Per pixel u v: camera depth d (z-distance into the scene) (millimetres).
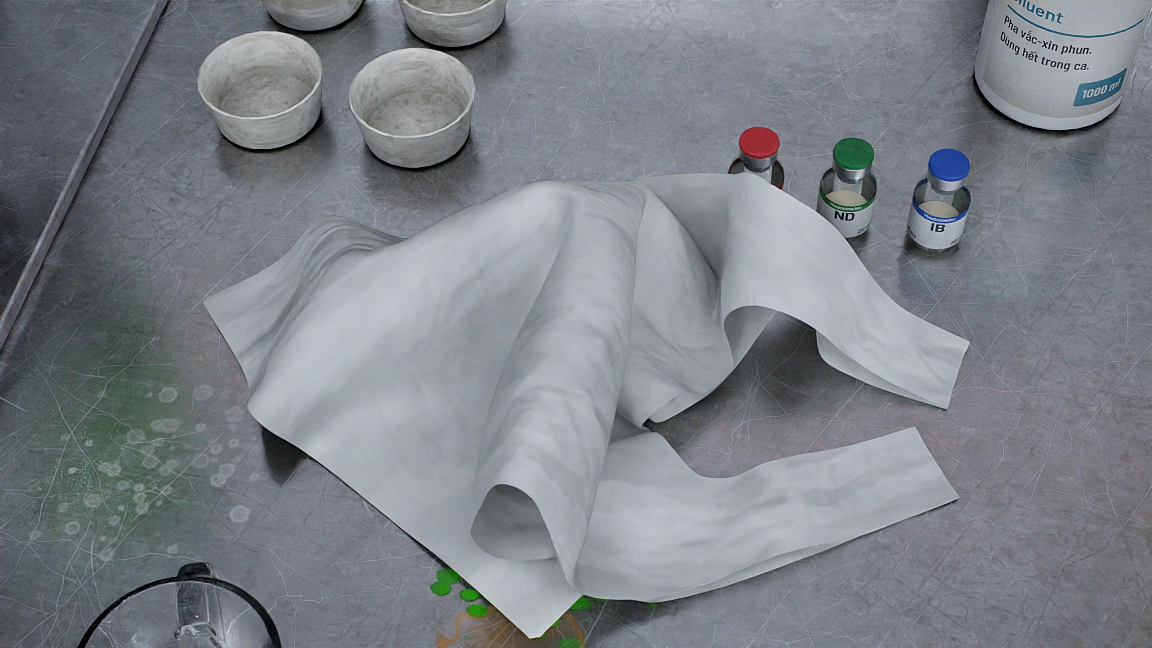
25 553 824
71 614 803
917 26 1033
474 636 792
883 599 800
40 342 901
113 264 933
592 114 994
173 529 830
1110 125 980
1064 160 965
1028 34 930
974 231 934
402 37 1037
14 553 824
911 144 975
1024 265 919
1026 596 799
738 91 1003
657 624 794
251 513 835
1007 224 937
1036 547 815
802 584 805
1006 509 828
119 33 1027
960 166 886
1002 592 801
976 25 1033
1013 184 955
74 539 828
